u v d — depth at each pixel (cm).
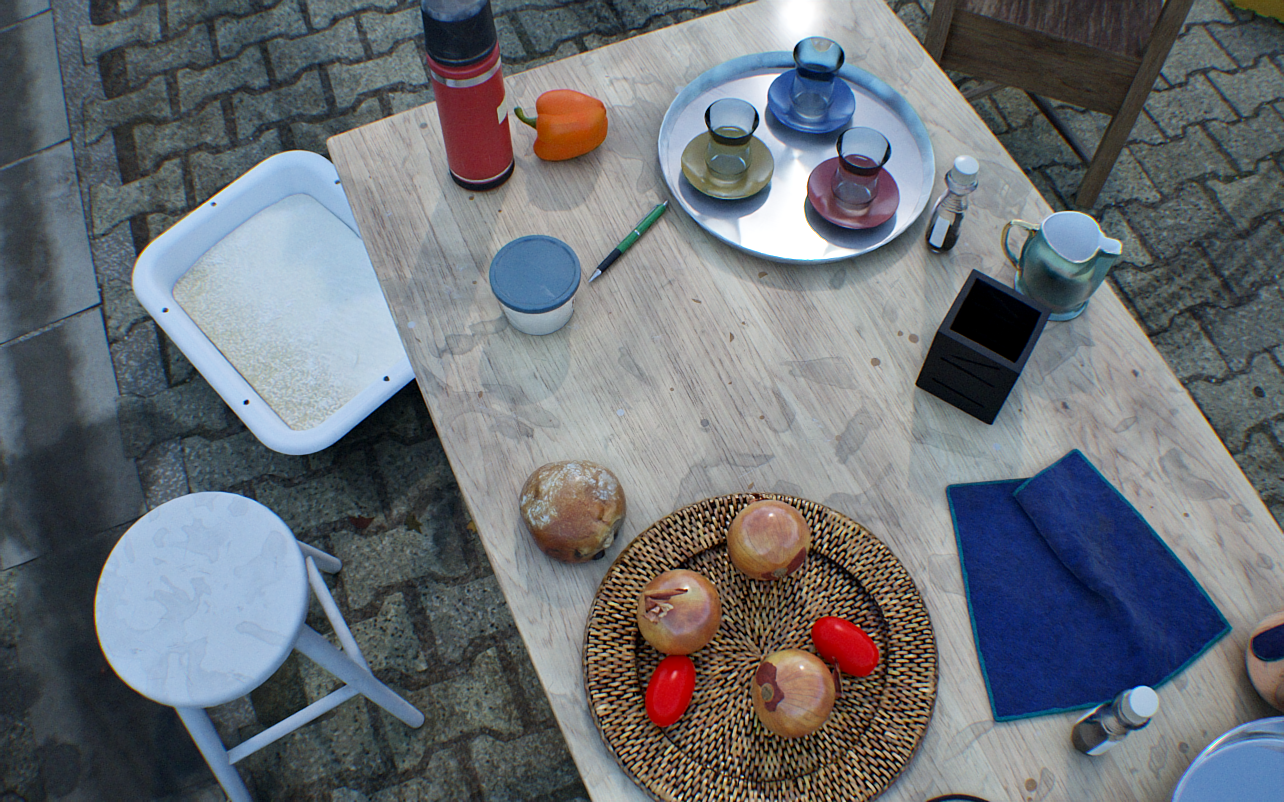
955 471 111.8
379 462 198.2
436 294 122.2
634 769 96.0
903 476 111.6
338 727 175.4
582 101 126.1
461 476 111.7
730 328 120.0
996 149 132.4
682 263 124.1
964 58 205.3
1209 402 203.7
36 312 214.9
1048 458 112.4
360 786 171.0
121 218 225.7
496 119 120.2
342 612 185.0
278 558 141.6
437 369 117.6
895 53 140.2
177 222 224.7
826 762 97.5
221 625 137.3
